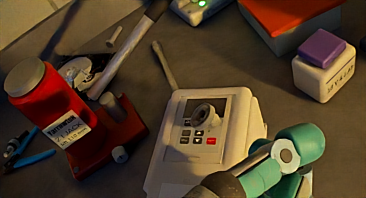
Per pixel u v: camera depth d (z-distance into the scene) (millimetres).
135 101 552
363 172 350
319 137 183
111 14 716
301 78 423
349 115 401
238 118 345
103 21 715
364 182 342
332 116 409
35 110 393
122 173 468
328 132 398
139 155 478
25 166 546
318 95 413
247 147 330
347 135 385
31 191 505
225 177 161
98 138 479
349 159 366
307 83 418
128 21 719
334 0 453
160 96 539
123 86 587
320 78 388
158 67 586
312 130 185
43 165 532
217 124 347
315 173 371
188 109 377
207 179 164
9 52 644
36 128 589
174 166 335
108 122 517
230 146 327
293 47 499
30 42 656
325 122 408
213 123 345
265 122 440
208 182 161
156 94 545
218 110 362
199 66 552
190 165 329
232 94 369
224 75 520
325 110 418
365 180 343
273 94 464
